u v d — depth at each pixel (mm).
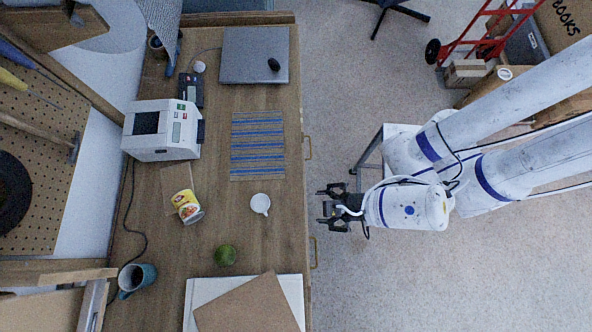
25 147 649
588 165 591
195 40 1246
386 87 2158
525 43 1882
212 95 1144
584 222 1776
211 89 1154
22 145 642
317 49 2301
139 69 1210
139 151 940
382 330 1596
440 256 1726
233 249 888
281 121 1092
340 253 1746
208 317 817
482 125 594
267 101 1128
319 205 1853
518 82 553
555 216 1793
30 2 584
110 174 997
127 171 1038
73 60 843
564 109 1761
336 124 2058
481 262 1709
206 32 1261
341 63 2247
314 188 1894
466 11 2405
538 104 538
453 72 2033
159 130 930
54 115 731
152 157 1002
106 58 995
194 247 938
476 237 1760
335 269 1714
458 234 1769
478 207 828
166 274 911
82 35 645
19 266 630
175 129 942
